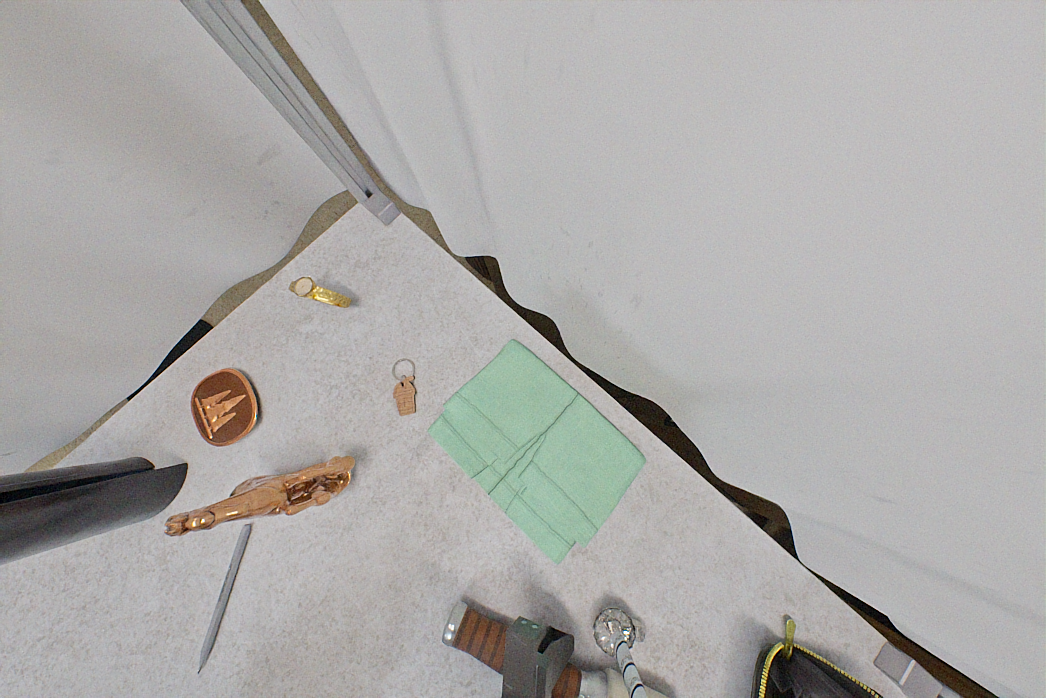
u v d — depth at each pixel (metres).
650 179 0.122
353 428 0.395
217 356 0.418
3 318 0.288
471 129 0.155
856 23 0.058
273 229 0.416
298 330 0.424
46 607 0.358
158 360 0.414
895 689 0.328
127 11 0.240
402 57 0.186
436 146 0.251
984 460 0.121
